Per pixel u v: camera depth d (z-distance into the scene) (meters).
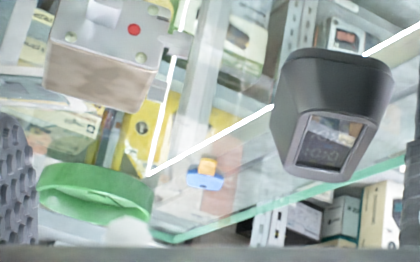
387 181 1.738
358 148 0.335
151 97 0.342
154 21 0.301
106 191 0.491
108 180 0.495
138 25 0.298
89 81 0.312
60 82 0.317
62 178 0.495
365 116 0.303
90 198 0.534
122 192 0.497
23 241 0.108
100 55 0.290
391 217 1.710
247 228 1.703
